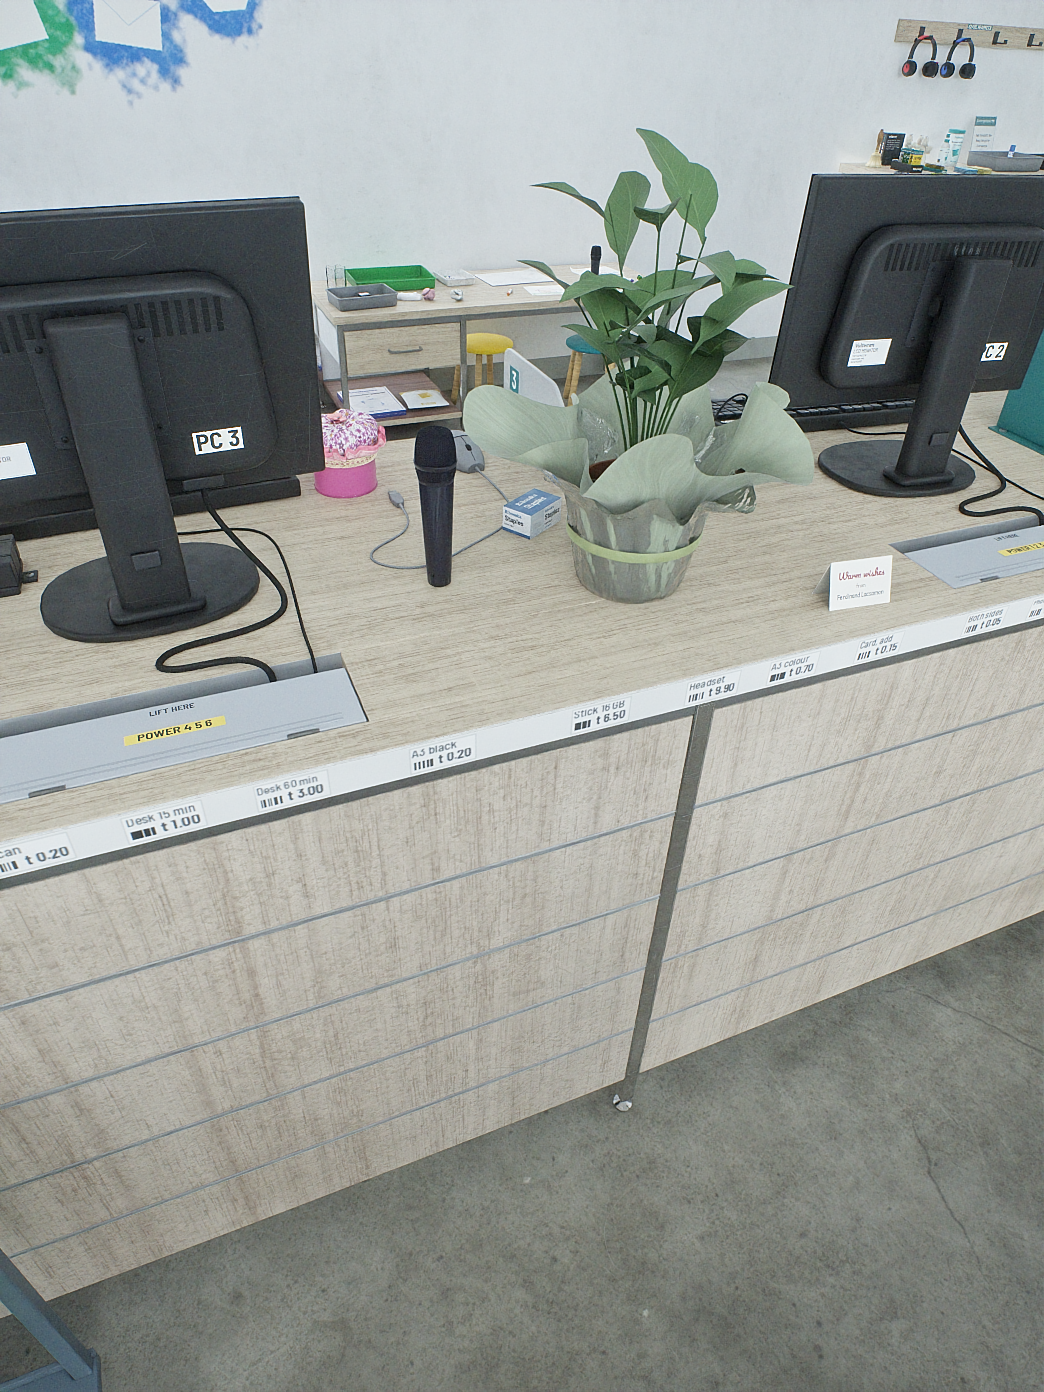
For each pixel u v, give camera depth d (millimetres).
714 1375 1210
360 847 894
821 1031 1637
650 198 4145
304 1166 1214
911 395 1312
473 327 4179
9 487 876
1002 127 4638
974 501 1271
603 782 982
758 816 1143
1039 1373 1219
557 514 1171
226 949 904
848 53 4101
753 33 3889
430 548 1004
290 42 3278
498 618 991
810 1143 1471
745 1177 1425
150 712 842
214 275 853
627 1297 1284
